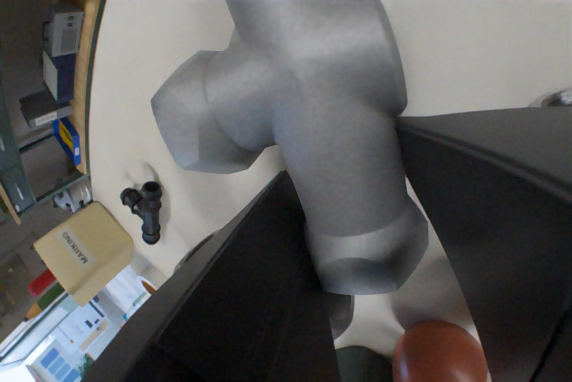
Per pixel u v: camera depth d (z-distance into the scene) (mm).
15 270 1085
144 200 142
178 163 64
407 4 55
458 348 83
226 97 50
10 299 944
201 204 143
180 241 179
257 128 55
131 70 110
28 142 1160
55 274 148
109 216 218
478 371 76
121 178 172
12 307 929
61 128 1218
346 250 58
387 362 160
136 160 149
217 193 132
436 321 102
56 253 158
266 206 61
